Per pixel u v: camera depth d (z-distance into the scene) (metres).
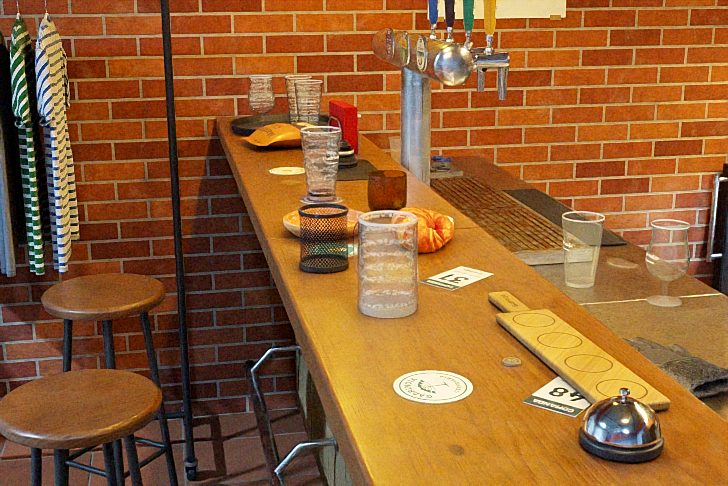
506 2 3.397
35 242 2.809
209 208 3.380
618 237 2.416
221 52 3.252
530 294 1.481
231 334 3.514
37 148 2.944
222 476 3.152
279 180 2.294
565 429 1.045
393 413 1.085
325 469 2.987
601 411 0.991
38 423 1.832
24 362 3.390
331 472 2.874
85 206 3.294
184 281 3.429
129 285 2.638
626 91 3.576
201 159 3.331
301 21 3.278
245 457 3.274
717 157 3.719
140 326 3.440
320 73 3.336
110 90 3.213
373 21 3.326
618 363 1.186
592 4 3.465
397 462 0.977
